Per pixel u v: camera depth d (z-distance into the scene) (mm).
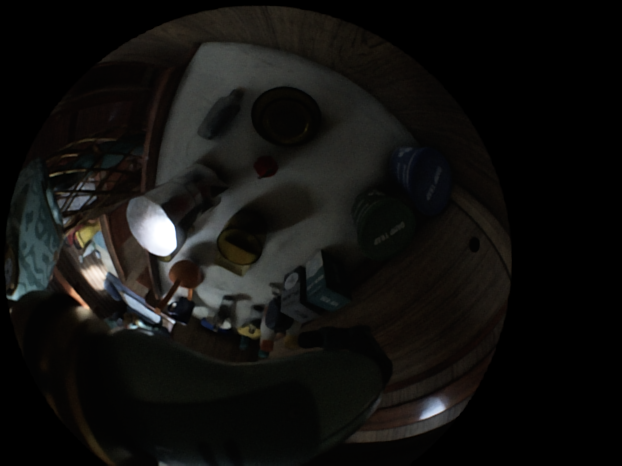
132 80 299
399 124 117
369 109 125
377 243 199
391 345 171
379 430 78
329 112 153
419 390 73
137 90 416
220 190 227
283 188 260
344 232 289
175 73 103
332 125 167
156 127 180
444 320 95
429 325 119
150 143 196
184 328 662
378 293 252
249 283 450
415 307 158
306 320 335
